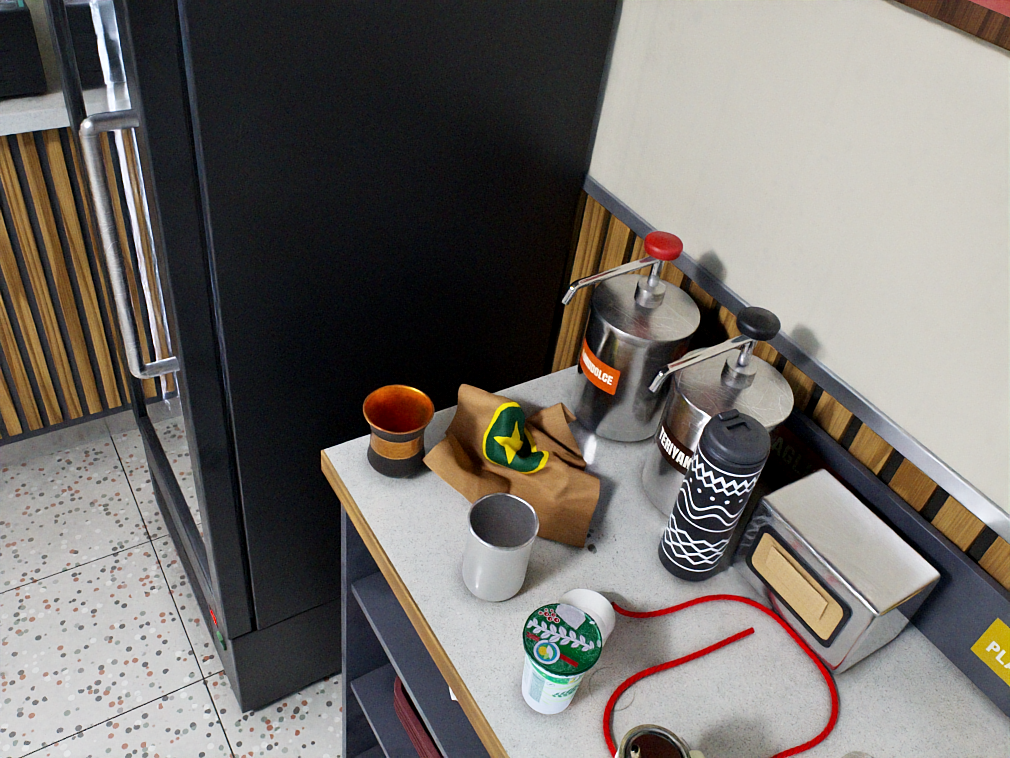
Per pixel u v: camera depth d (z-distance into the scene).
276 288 1.134
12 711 1.729
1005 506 0.877
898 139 0.868
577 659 0.798
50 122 1.658
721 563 1.022
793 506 0.939
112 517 2.105
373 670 1.474
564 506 1.042
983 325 0.845
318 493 1.440
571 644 0.809
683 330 1.053
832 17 0.894
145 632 1.889
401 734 1.396
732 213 1.088
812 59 0.928
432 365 1.392
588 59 1.173
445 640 0.905
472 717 0.868
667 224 1.196
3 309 1.883
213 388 1.182
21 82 1.634
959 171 0.824
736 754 0.847
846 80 0.900
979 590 0.899
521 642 0.914
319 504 1.459
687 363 0.895
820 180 0.962
